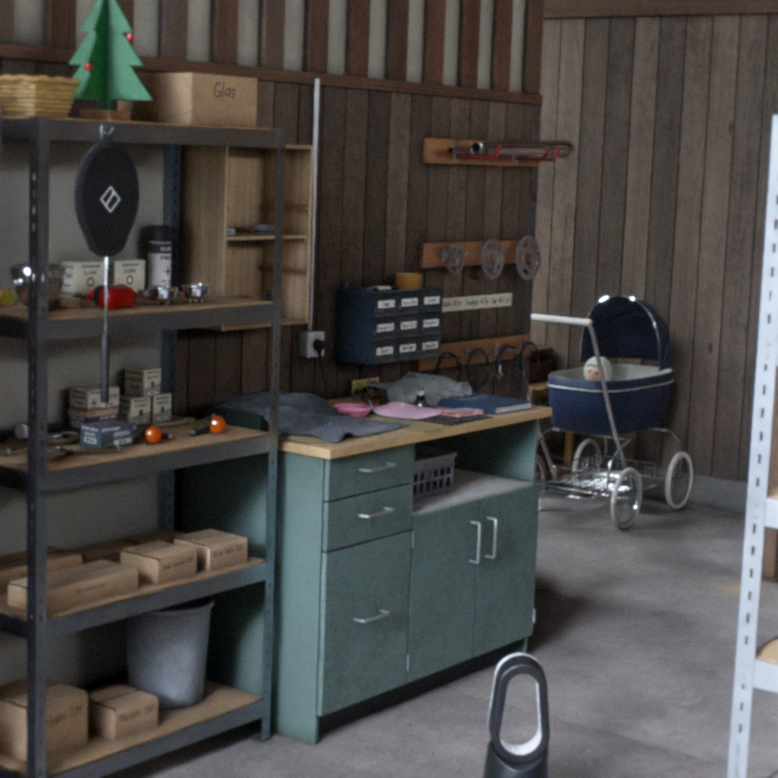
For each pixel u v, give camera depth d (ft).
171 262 16.126
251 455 15.954
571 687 17.815
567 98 28.506
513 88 20.889
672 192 27.431
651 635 19.898
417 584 16.745
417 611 16.802
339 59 18.078
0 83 13.363
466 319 20.438
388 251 19.001
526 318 21.527
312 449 15.378
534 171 21.271
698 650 19.346
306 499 15.568
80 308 14.013
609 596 21.627
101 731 14.631
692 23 26.924
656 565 23.396
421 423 16.918
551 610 20.851
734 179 26.722
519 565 18.296
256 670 16.176
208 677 16.599
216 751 15.526
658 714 17.034
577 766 15.482
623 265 28.132
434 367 19.878
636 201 27.865
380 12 18.556
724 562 23.717
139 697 14.820
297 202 16.861
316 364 18.191
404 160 19.043
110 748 14.336
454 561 17.241
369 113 18.426
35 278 12.939
